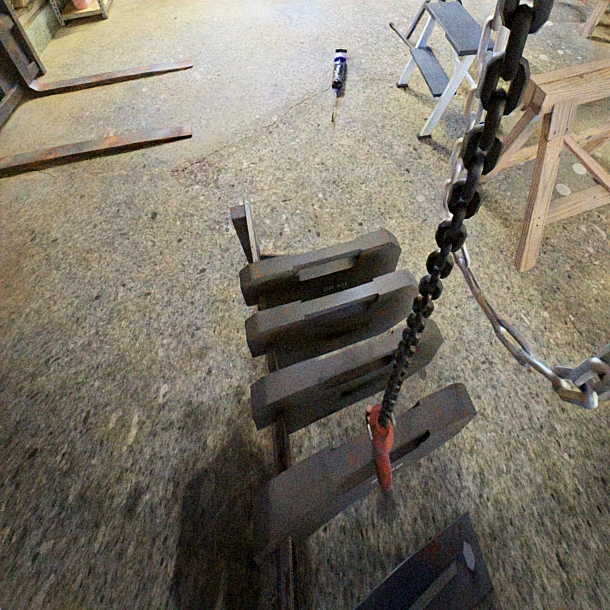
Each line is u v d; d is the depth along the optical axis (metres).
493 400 0.874
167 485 0.792
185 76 2.145
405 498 0.764
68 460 0.835
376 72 2.137
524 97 0.952
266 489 0.456
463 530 0.738
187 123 1.809
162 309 1.067
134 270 1.170
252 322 0.612
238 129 1.773
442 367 0.929
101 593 0.726
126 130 1.762
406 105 1.891
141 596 0.717
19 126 1.779
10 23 1.920
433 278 0.170
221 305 1.081
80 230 1.293
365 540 0.733
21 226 1.307
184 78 2.128
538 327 0.998
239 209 0.906
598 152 1.545
